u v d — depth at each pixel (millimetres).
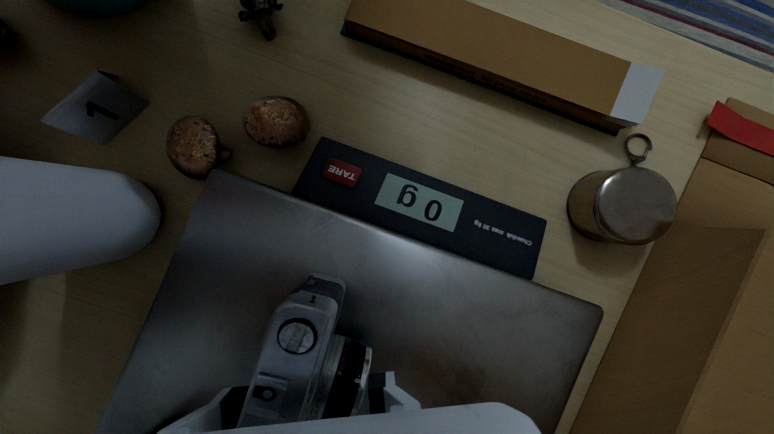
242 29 238
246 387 164
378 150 243
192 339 199
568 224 250
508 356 209
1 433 233
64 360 235
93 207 174
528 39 227
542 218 234
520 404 209
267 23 220
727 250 203
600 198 217
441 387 207
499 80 233
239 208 200
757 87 256
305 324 138
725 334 185
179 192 237
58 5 219
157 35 235
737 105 253
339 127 242
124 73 234
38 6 231
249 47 238
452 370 207
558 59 228
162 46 235
